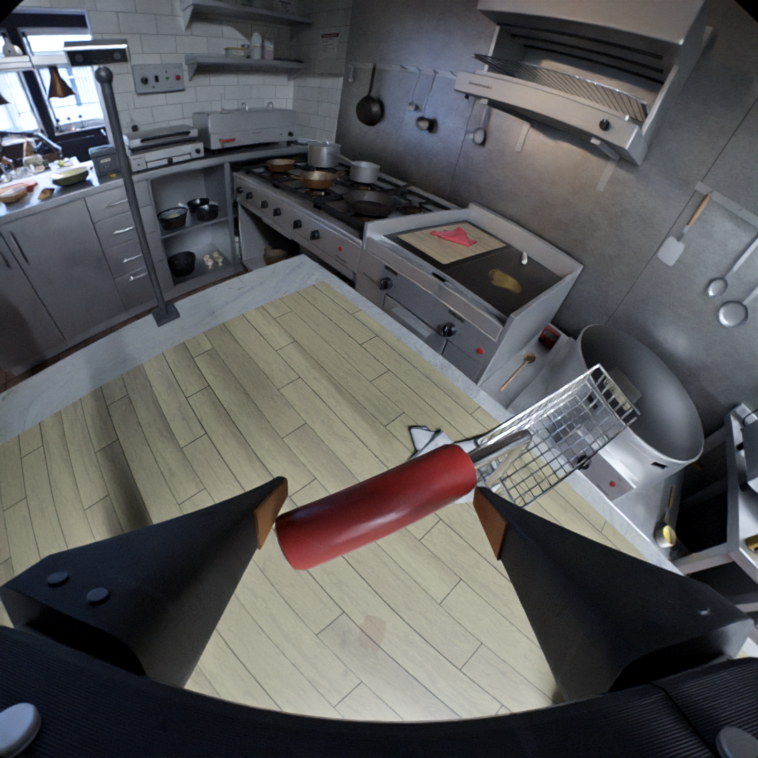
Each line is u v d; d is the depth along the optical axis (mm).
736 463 675
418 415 599
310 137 1917
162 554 57
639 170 792
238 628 326
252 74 1494
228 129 1387
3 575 263
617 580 52
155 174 1244
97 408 474
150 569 50
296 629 342
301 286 797
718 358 853
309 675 305
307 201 1321
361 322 739
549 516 503
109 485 398
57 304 1261
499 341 852
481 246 1183
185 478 442
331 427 552
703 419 977
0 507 314
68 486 375
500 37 676
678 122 616
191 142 1303
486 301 911
